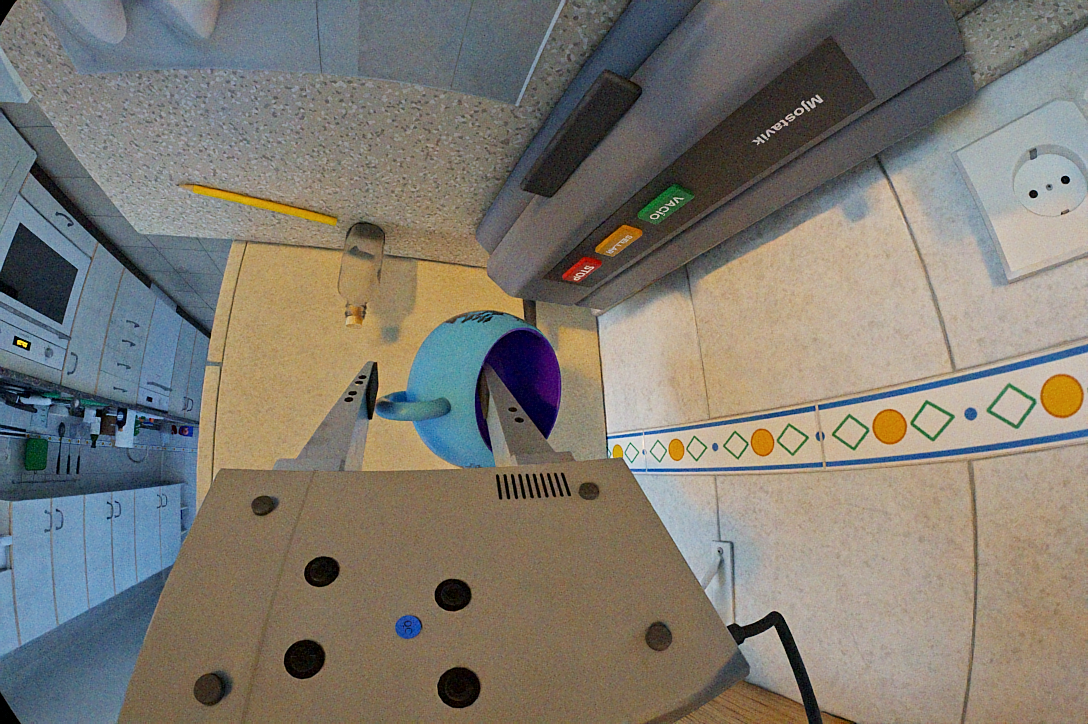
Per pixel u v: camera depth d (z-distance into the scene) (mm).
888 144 155
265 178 244
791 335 257
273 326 324
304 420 319
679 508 348
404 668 58
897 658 150
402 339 383
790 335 258
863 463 199
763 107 145
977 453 137
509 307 450
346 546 79
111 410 1526
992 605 113
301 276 347
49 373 923
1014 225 114
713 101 147
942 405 158
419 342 391
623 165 198
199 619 52
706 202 222
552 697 58
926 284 169
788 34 108
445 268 425
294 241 337
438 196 304
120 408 1502
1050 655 77
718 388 320
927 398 167
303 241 340
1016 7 82
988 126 124
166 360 2003
